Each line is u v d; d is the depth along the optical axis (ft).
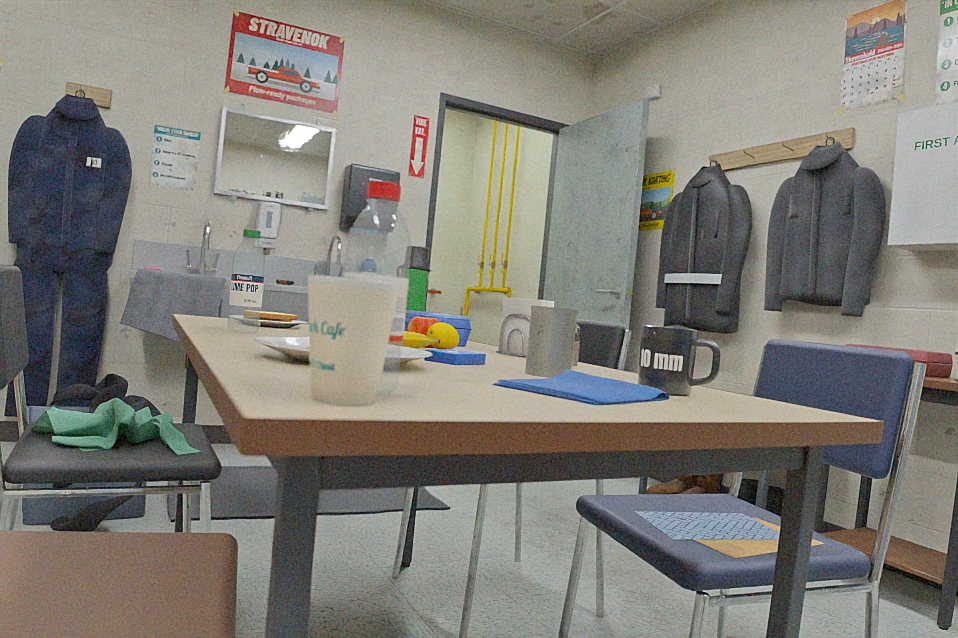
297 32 11.536
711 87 11.340
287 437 1.643
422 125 12.700
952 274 7.604
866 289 8.266
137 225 10.580
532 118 13.786
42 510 6.836
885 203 8.261
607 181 12.348
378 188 2.183
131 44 10.370
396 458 1.992
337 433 1.701
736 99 10.819
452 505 9.189
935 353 7.030
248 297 4.453
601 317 12.181
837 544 3.867
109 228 10.070
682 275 10.915
